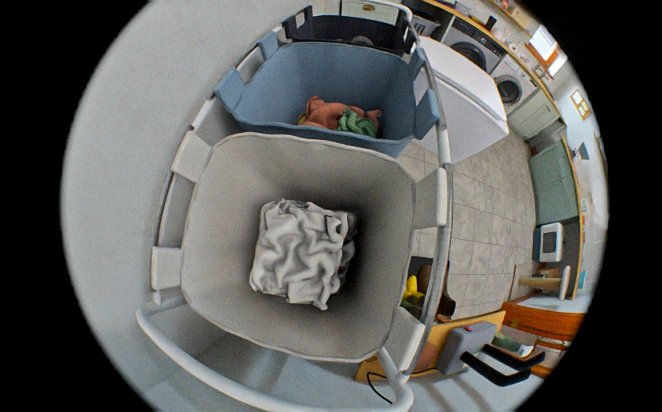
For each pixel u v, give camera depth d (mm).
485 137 626
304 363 367
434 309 123
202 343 254
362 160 231
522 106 832
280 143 224
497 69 708
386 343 157
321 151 230
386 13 688
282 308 275
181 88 153
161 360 92
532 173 1101
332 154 235
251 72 319
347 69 345
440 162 174
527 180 1113
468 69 521
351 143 238
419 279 854
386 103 414
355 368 372
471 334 273
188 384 102
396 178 233
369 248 373
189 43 110
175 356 63
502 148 1170
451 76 475
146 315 83
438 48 546
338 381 300
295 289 239
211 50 166
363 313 265
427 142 1007
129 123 82
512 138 1233
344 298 387
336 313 301
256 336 163
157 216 135
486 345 245
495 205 1022
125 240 103
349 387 275
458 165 1080
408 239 193
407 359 109
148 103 103
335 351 169
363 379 307
